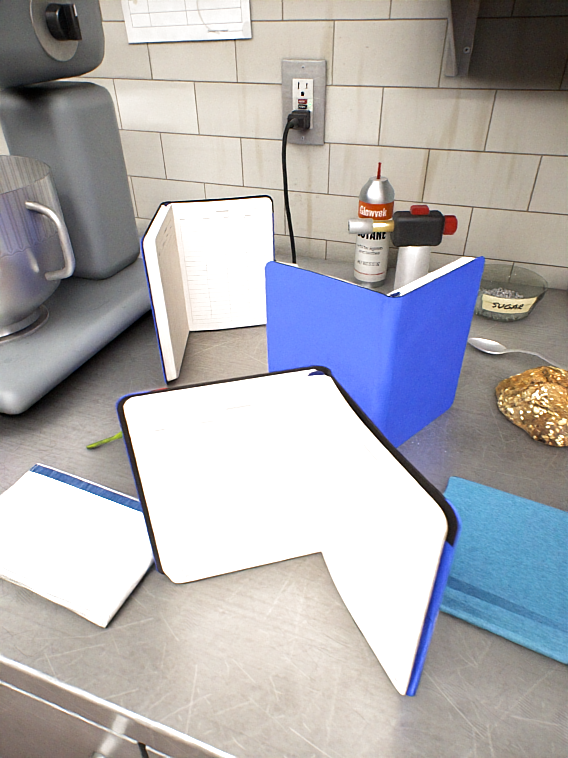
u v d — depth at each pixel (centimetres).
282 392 32.9
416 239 65.8
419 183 81.9
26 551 42.5
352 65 76.3
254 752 32.0
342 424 32.1
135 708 34.1
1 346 62.4
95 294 73.5
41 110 64.1
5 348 62.0
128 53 86.7
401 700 34.2
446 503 24.5
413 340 46.2
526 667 35.9
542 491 48.6
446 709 33.8
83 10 61.8
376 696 34.4
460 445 53.8
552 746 32.1
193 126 89.6
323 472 38.0
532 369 60.0
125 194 76.3
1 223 52.6
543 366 59.7
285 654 36.7
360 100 78.5
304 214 91.3
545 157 74.3
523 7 66.4
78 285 75.9
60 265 62.9
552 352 67.9
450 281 46.2
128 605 39.9
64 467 52.0
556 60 68.1
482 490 48.0
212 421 32.8
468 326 52.8
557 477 50.0
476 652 36.7
